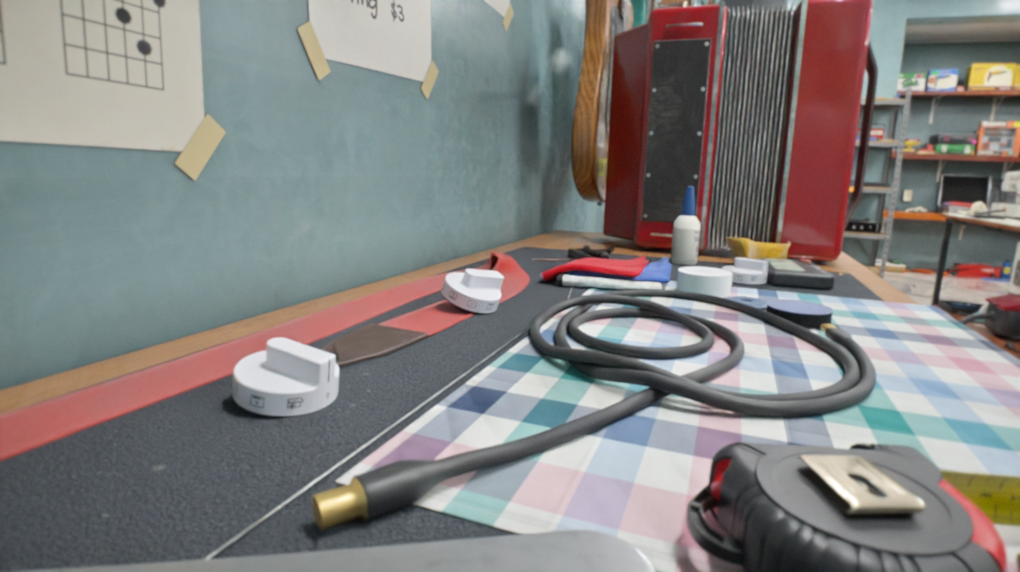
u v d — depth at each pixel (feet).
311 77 1.582
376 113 1.886
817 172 2.516
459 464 0.653
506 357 1.128
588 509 0.621
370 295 1.645
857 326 1.445
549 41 3.455
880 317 1.550
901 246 19.784
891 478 0.500
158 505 0.603
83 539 0.542
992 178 18.419
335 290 1.778
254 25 1.377
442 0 2.211
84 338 1.072
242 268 1.422
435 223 2.342
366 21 1.780
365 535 0.568
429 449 0.745
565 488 0.661
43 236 0.988
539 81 3.357
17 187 0.941
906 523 0.454
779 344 1.268
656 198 2.795
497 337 1.272
